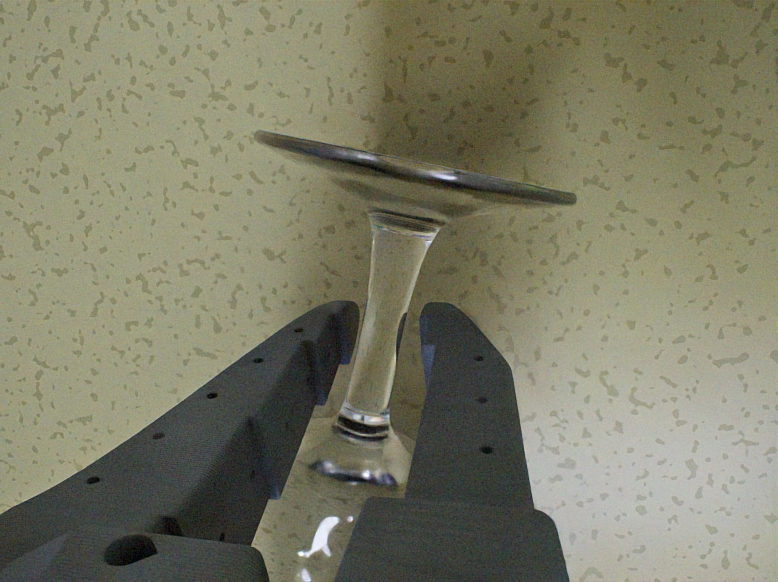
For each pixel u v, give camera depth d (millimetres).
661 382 136
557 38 127
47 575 55
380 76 134
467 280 139
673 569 143
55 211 151
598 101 128
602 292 134
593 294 135
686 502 140
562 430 141
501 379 94
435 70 132
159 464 83
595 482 142
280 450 99
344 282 143
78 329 156
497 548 55
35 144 149
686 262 131
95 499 77
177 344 153
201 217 146
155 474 81
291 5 134
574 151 130
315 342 108
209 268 148
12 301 158
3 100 148
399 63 133
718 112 125
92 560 56
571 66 127
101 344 156
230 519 87
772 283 129
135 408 158
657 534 142
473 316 140
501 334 139
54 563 56
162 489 78
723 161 126
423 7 130
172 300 151
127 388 157
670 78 125
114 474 82
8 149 151
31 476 166
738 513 138
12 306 158
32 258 155
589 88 128
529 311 138
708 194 128
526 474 79
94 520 73
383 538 57
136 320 153
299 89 137
